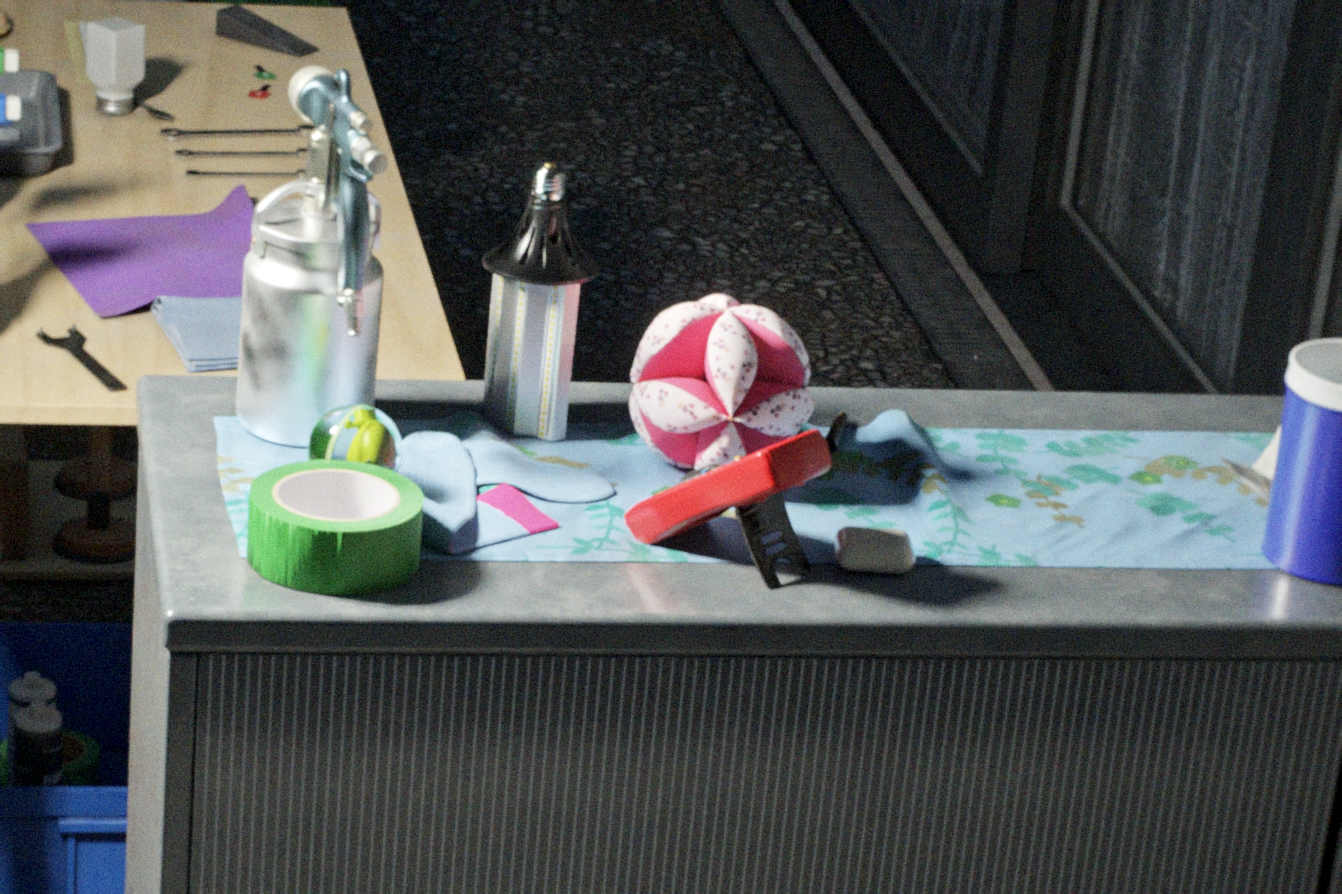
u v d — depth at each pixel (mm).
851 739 2479
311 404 2605
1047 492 2652
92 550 4829
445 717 2431
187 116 4056
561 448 2658
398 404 2711
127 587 4814
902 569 2494
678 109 6826
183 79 4174
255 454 2606
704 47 7201
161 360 3409
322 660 2401
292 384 2599
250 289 2592
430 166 6437
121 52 4001
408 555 2428
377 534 2399
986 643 2458
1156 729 2509
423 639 2400
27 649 4302
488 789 2458
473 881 2486
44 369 3368
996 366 5762
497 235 6141
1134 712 2501
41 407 3295
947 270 6137
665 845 2495
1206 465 2721
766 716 2463
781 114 6868
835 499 2612
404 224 3793
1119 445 2743
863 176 6558
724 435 2571
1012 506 2625
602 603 2430
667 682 2442
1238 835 2554
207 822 2440
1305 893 2582
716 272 6066
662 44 7199
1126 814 2534
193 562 2439
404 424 2676
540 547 2500
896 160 6637
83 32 4288
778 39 7281
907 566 2493
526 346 2645
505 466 2591
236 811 2439
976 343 5840
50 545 4871
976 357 5784
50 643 4302
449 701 2426
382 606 2400
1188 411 2818
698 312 2584
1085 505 2636
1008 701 2483
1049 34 5958
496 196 6325
